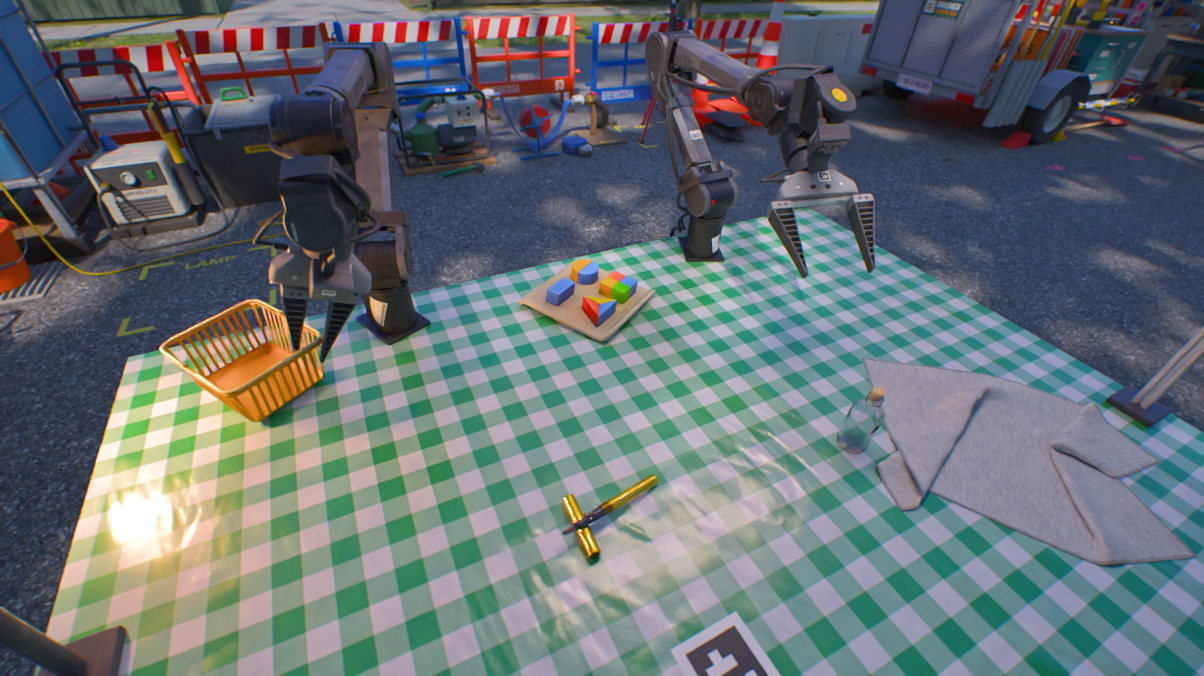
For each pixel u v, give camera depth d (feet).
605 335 2.688
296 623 1.598
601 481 2.049
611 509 1.884
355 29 12.835
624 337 2.764
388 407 2.318
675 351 2.687
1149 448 2.263
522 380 2.482
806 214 4.035
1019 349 2.792
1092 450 2.213
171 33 24.283
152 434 2.152
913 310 3.051
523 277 3.193
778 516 1.950
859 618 1.664
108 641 1.497
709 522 1.922
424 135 11.673
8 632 1.237
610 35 14.028
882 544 1.871
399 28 13.222
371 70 2.325
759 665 1.548
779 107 2.504
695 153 3.174
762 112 2.572
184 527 1.832
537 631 1.607
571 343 2.710
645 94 15.507
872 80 18.509
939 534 1.908
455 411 2.313
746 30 15.658
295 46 12.517
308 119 1.674
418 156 11.987
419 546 1.812
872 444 2.239
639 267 3.329
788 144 2.502
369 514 1.902
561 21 14.789
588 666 1.534
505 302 2.980
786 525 1.921
